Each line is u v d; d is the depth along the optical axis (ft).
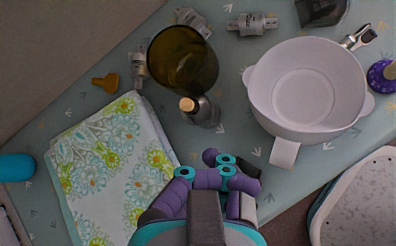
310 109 1.215
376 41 1.191
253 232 0.489
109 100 1.521
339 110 1.119
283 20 1.304
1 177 1.409
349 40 1.180
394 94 1.157
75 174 1.390
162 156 1.267
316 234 3.026
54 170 1.422
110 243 1.282
